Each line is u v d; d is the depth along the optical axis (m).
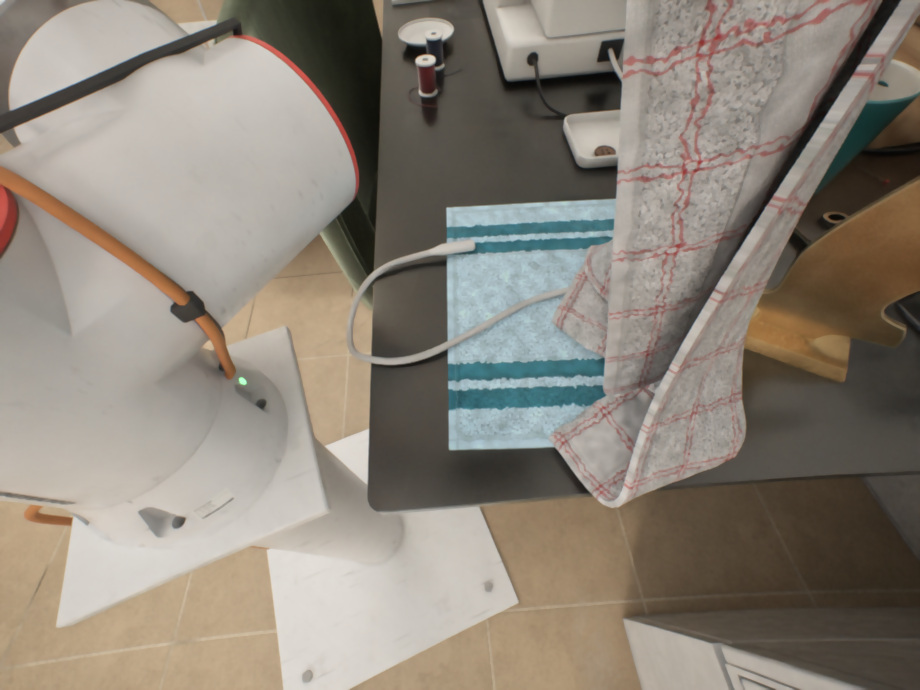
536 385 0.314
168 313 0.189
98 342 0.170
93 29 0.188
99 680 0.814
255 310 1.287
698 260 0.196
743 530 0.887
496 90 0.558
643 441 0.222
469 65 0.600
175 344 0.201
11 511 0.996
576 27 0.506
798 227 0.392
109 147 0.177
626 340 0.241
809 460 0.278
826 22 0.130
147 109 0.189
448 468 0.288
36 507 0.292
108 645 0.841
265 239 0.220
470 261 0.386
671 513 0.911
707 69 0.144
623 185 0.177
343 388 1.123
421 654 0.800
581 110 0.521
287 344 0.365
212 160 0.193
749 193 0.170
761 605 0.817
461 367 0.326
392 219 0.429
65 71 0.185
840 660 0.409
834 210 0.401
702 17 0.136
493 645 0.802
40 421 0.163
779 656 0.427
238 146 0.200
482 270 0.379
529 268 0.377
